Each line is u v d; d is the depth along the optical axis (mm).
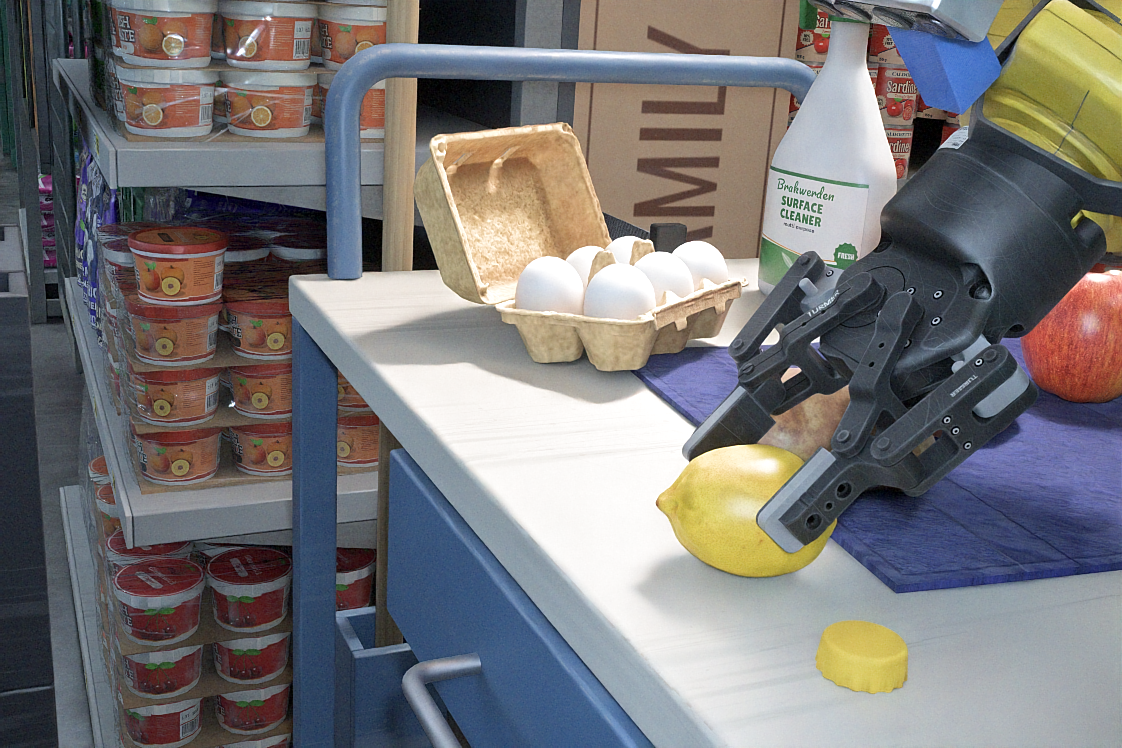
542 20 1294
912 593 503
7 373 862
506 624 555
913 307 475
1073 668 453
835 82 898
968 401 439
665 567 512
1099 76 416
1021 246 462
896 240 508
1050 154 455
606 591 489
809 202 917
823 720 411
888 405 468
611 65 995
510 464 609
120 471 1393
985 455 648
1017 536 551
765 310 544
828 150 903
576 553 519
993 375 436
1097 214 475
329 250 943
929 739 404
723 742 397
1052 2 425
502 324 853
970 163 474
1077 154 461
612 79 1003
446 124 1515
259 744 1469
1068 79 424
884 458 443
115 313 1531
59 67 1939
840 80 897
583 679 489
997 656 458
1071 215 464
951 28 412
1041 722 417
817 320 508
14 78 4561
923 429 440
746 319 905
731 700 419
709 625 467
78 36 2491
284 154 1233
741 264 1085
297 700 1041
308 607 1008
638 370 755
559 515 555
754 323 543
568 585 499
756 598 490
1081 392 731
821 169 906
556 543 527
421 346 791
